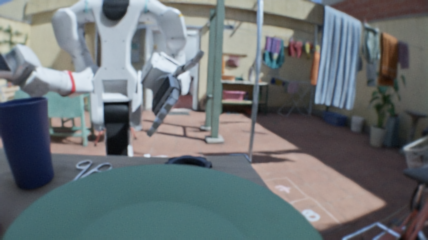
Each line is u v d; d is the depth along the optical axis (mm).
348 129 3702
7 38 2932
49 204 113
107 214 135
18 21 3190
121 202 150
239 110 5155
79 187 143
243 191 166
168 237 121
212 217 146
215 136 2704
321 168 1936
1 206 126
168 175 188
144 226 129
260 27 1521
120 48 697
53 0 3624
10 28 2956
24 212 92
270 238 117
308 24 4915
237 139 2877
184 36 762
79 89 660
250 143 1741
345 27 1622
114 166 264
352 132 3464
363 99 3532
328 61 1690
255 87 1634
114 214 136
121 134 782
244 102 4652
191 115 4399
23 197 154
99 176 164
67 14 574
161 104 397
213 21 2920
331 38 1646
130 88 761
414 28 2049
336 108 4407
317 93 1736
